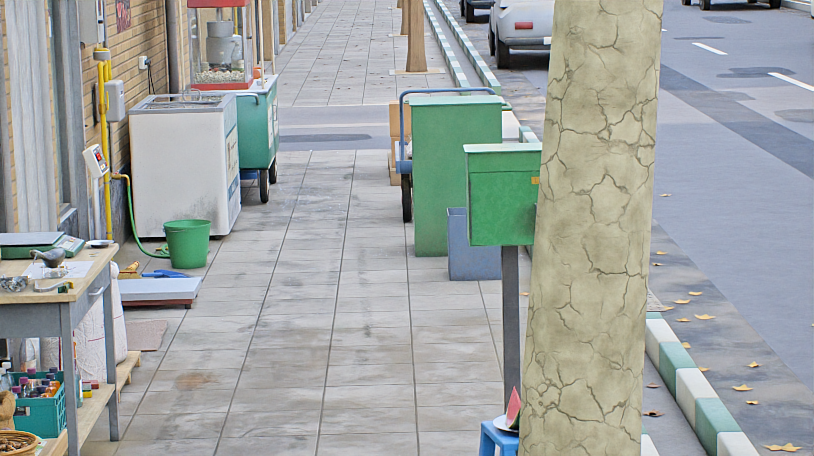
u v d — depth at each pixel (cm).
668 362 811.7
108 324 750.3
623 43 448.3
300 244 1212.4
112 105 1119.9
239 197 1329.8
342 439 751.6
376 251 1178.9
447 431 759.1
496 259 1073.5
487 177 670.1
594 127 450.3
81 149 1054.2
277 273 1113.6
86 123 1096.6
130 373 855.3
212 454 735.5
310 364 881.1
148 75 1335.7
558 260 457.3
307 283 1080.1
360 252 1176.9
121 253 1197.1
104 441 758.6
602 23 447.2
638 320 461.9
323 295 1043.9
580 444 459.8
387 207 1359.5
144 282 1041.0
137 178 1225.9
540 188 462.9
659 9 453.0
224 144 1224.9
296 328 960.5
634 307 460.1
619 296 456.3
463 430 759.9
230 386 843.3
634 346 462.0
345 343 923.1
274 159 1488.5
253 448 742.2
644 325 464.0
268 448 741.7
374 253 1171.9
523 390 470.1
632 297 459.0
